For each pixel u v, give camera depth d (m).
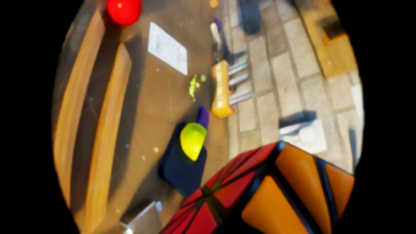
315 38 0.401
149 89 0.274
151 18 0.308
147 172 0.239
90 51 0.177
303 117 0.393
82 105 0.161
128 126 0.226
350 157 0.294
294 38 0.465
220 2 0.770
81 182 0.156
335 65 0.349
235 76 0.586
